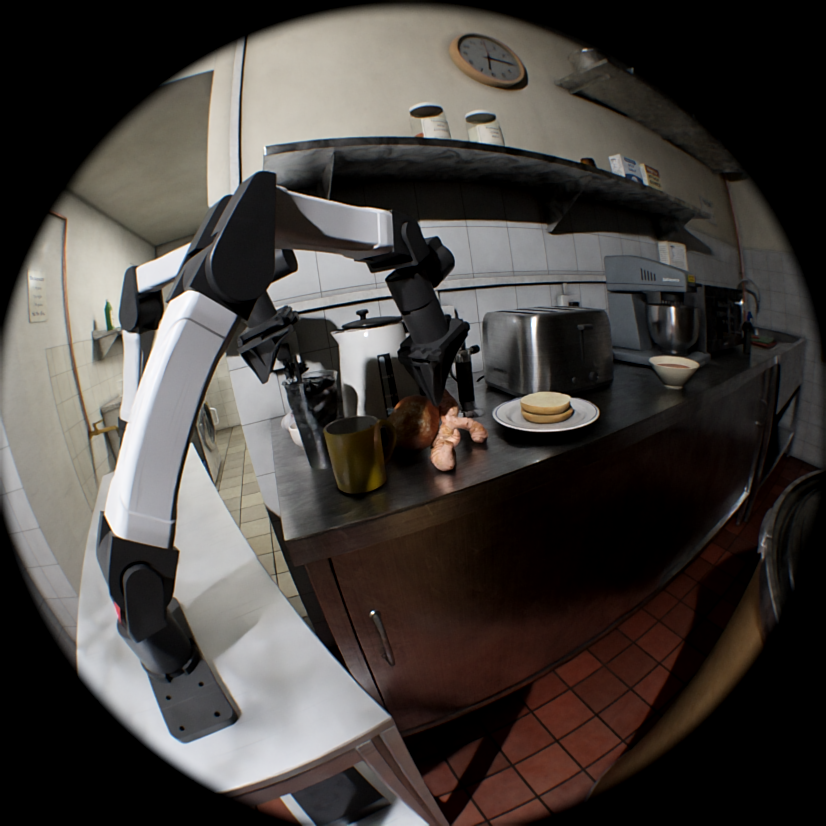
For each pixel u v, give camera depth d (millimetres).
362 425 584
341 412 950
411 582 581
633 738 635
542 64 944
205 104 1113
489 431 706
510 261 1123
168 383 246
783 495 304
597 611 857
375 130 866
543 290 1194
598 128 1114
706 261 1575
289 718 216
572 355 806
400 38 759
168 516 245
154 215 2407
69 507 1234
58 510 899
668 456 787
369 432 522
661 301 1229
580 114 1068
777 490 1448
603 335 827
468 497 530
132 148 1177
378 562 548
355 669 592
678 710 325
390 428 589
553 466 578
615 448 631
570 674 973
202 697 215
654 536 868
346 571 533
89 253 1662
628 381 895
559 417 666
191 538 482
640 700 764
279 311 613
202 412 2692
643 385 847
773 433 1720
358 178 854
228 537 483
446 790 636
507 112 975
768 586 202
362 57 756
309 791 494
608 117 1116
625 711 749
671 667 832
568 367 810
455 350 583
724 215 1627
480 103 935
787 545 235
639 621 1092
